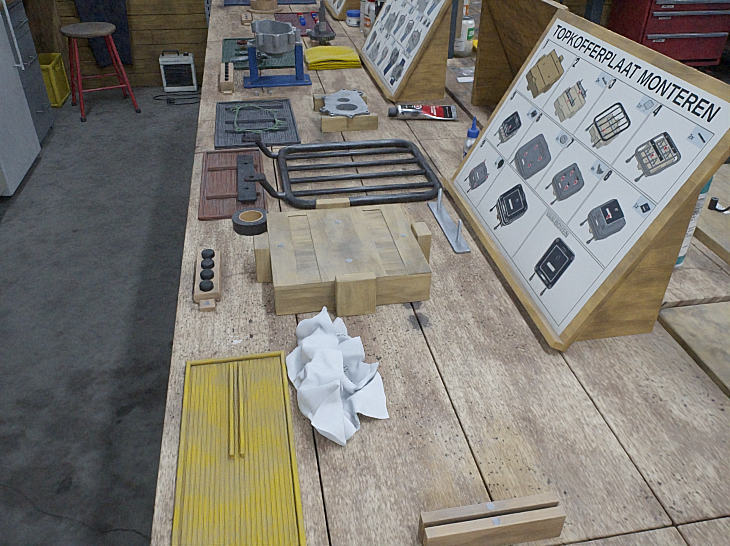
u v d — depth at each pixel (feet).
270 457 1.945
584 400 2.184
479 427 2.073
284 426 2.052
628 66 2.528
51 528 4.928
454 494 1.853
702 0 13.899
